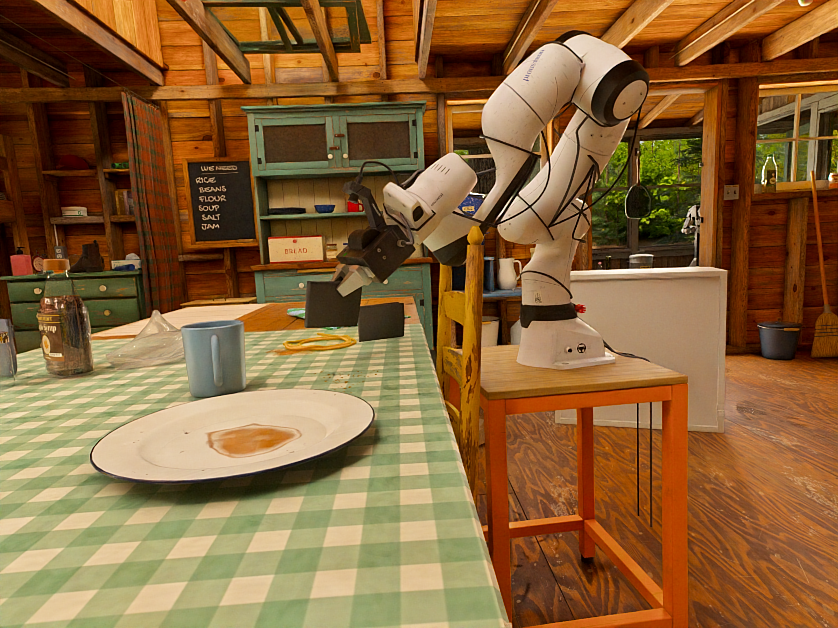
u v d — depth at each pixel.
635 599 1.415
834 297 4.291
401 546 0.346
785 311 4.262
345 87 3.774
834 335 3.913
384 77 3.820
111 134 3.944
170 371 0.905
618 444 2.449
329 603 0.295
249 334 1.274
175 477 0.423
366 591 0.303
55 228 3.900
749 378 3.454
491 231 4.129
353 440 0.482
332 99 3.942
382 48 3.796
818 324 3.930
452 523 0.371
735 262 4.165
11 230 4.002
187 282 4.092
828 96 5.129
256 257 4.088
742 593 1.429
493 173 7.169
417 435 0.544
